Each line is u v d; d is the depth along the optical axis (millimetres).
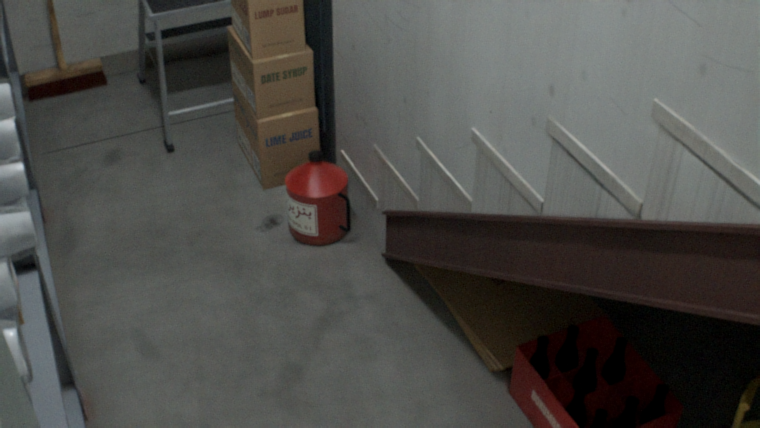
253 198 2847
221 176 2943
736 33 1078
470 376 2249
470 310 2392
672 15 1187
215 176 2943
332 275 2555
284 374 2249
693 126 1207
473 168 1916
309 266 2585
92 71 3367
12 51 3250
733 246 1178
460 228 2047
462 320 2364
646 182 1345
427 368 2271
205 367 2262
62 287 2494
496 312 2386
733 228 1152
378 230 2621
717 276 1226
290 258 2613
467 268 2039
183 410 2144
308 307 2448
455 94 1908
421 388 2216
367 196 2629
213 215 2774
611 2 1311
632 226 1380
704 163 1200
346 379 2238
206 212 2786
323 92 2818
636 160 1356
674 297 1336
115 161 3012
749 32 1055
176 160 3017
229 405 2162
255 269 2572
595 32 1372
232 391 2199
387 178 2430
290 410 2154
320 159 2560
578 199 1540
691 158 1224
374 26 2251
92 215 2768
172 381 2220
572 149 1511
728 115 1133
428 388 2216
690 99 1198
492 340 2302
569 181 1554
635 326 2391
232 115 3253
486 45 1722
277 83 2688
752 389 1436
